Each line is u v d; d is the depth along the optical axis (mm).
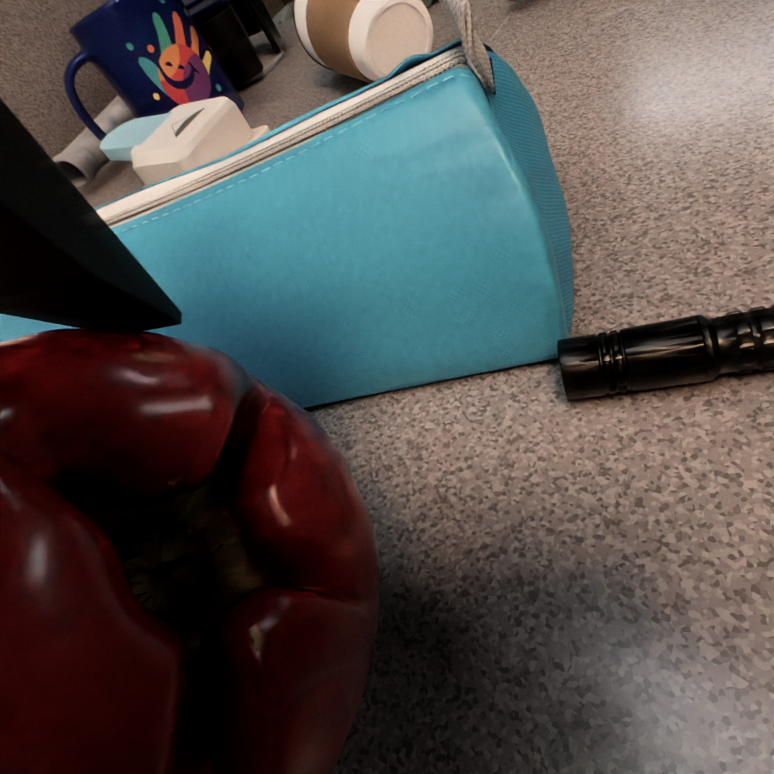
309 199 132
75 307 56
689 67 195
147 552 55
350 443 149
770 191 142
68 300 54
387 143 122
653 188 162
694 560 95
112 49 356
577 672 92
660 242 147
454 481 127
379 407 153
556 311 123
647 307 135
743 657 84
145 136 316
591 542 105
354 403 158
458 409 140
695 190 154
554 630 98
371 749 98
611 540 104
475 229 119
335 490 57
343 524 55
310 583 57
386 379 148
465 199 117
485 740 92
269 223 137
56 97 482
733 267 132
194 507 59
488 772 89
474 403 139
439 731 95
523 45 271
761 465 101
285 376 153
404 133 120
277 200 136
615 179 172
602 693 89
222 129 307
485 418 134
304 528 52
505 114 131
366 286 132
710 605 90
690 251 140
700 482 103
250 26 1596
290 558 55
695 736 81
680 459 108
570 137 199
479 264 122
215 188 146
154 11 352
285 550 53
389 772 95
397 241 126
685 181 158
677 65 199
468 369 140
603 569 101
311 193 132
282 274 138
